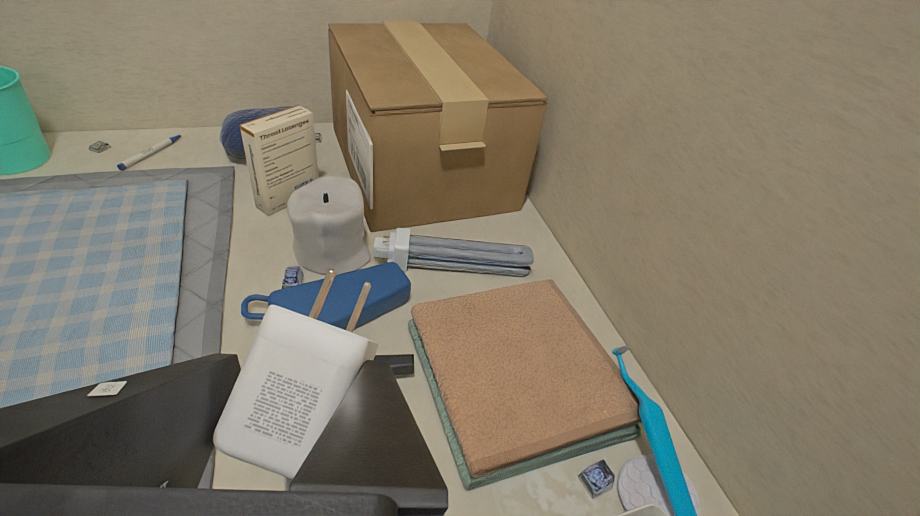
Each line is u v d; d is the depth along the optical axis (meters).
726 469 0.360
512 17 0.628
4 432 0.070
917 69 0.225
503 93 0.507
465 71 0.542
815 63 0.269
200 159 0.618
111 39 0.586
